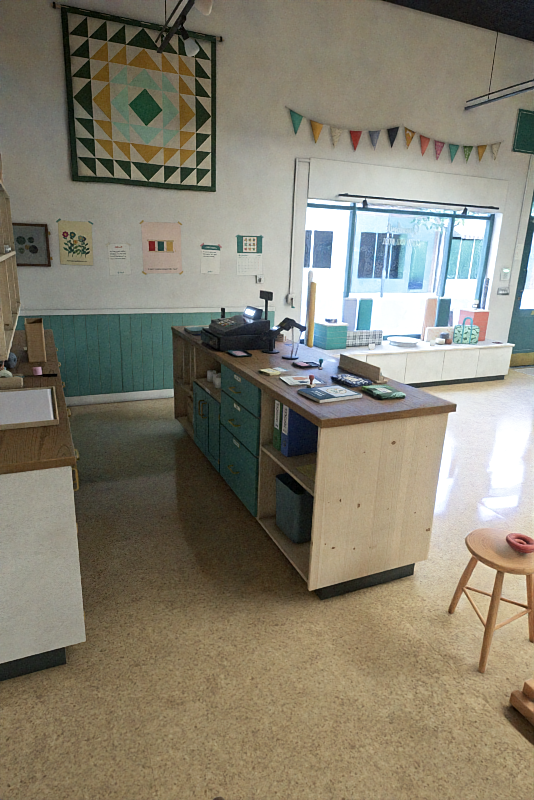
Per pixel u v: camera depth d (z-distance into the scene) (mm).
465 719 1817
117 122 4606
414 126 5862
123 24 4424
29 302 4761
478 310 6765
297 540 2653
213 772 1604
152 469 3766
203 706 1834
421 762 1658
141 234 4993
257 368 2920
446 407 2327
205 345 3556
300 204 5568
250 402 2802
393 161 5878
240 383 2923
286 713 1817
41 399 2320
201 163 4986
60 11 4245
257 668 2008
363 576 2439
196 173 4986
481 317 6792
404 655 2098
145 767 1613
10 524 1740
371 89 5529
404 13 5440
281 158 5342
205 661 2034
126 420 4801
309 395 2361
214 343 3388
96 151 4590
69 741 1689
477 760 1671
